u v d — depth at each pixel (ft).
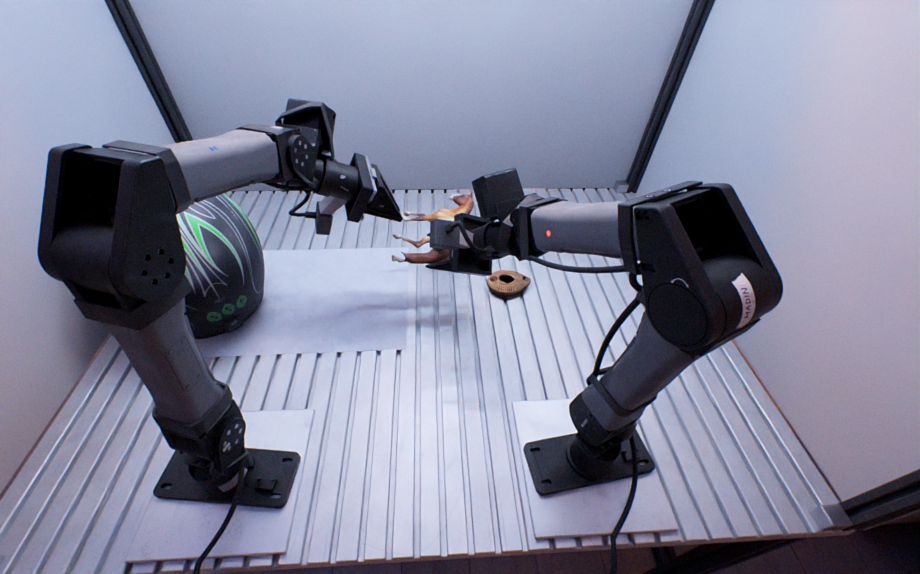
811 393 2.085
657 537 1.837
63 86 2.234
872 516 1.716
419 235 3.338
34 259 2.049
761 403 2.296
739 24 2.510
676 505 1.909
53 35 2.180
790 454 2.097
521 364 2.437
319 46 2.863
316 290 2.818
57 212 1.089
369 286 2.858
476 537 1.795
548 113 3.302
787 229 2.204
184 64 2.897
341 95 3.110
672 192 1.145
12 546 1.726
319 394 2.263
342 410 2.199
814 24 2.026
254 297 2.496
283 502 1.817
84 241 1.080
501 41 2.904
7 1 1.944
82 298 1.163
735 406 2.308
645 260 1.106
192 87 3.010
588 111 3.308
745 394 2.334
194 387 1.460
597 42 2.944
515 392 2.304
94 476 1.931
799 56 2.111
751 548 2.292
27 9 2.041
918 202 1.612
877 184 1.757
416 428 2.180
